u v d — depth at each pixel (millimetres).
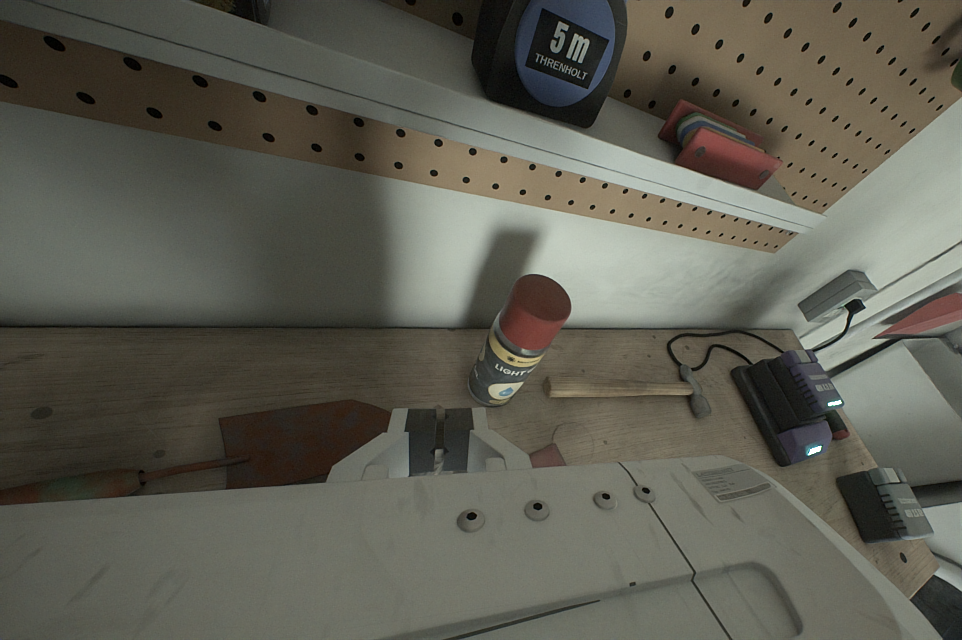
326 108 229
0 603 52
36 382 311
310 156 251
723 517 95
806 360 694
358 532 72
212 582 60
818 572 81
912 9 282
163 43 120
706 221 439
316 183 291
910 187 545
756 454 674
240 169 267
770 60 285
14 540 60
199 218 289
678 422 625
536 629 64
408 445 119
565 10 166
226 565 62
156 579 59
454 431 123
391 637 58
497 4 168
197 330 381
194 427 342
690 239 501
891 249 722
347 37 165
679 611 72
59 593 55
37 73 182
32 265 284
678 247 510
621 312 629
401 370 456
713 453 626
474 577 68
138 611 54
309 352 419
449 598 64
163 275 323
